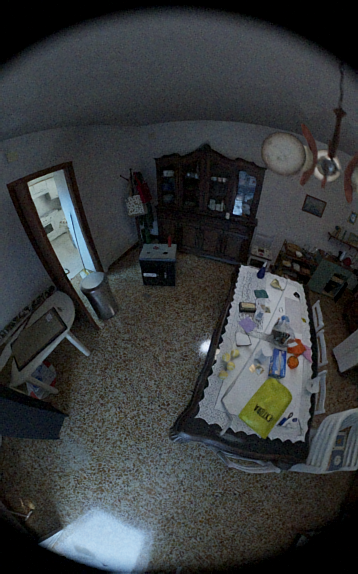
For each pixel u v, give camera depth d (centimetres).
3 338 132.5
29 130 81.3
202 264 333.2
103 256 300.0
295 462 58.3
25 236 149.0
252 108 97.6
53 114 72.4
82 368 187.1
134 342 217.2
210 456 118.0
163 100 100.1
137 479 99.2
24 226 141.9
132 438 132.7
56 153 135.3
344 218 181.3
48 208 422.6
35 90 27.8
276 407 85.1
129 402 161.8
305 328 134.3
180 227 313.4
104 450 119.4
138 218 310.5
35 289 184.6
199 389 107.5
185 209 289.7
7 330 134.8
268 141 33.7
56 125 103.5
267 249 288.7
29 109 44.6
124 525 53.9
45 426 103.0
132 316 247.3
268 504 63.4
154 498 83.8
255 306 149.5
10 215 120.5
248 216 255.3
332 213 190.5
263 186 228.3
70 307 168.5
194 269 322.2
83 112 94.4
